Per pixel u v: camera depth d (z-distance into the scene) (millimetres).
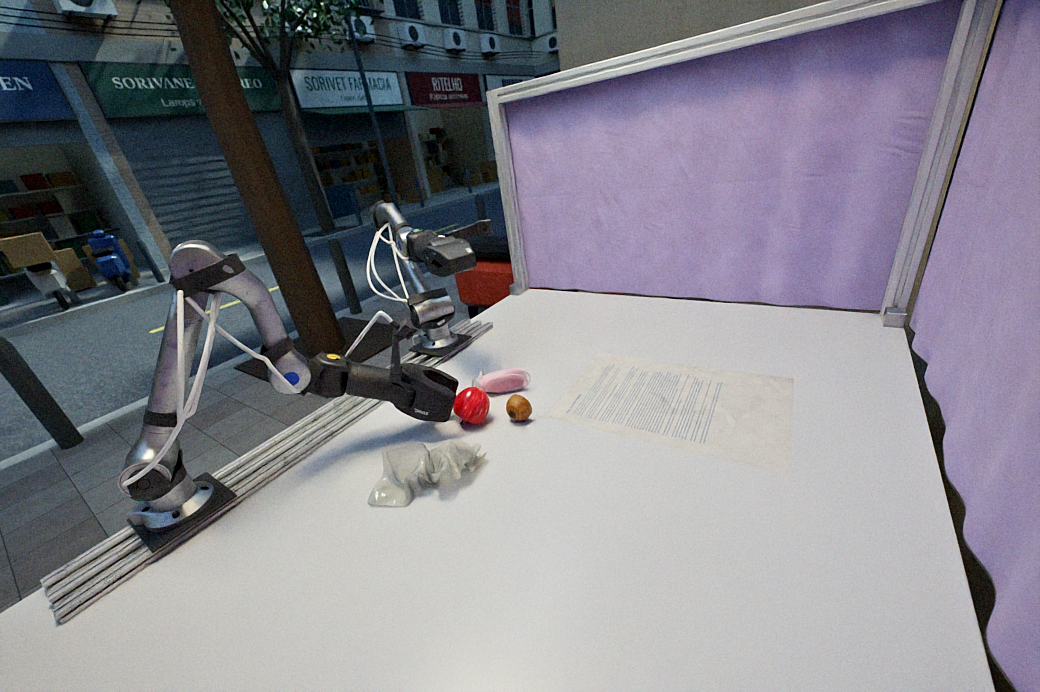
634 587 520
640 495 646
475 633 499
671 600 499
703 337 1064
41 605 631
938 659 411
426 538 634
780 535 552
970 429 548
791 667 423
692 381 897
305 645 517
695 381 896
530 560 575
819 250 1060
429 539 632
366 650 501
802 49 916
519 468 739
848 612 459
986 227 623
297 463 850
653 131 1148
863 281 1034
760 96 986
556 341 1172
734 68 994
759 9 2859
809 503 589
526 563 572
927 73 829
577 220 1400
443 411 815
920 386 1155
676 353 1013
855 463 639
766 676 420
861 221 987
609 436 779
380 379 799
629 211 1289
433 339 1183
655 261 1303
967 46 764
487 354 1164
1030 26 594
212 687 489
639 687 427
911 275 941
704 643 454
